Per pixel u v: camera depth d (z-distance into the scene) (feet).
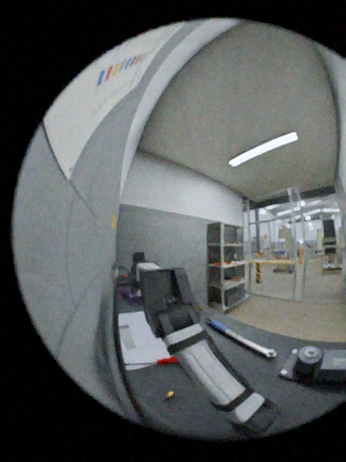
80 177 0.337
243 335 1.351
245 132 4.390
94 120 0.204
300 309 5.619
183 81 1.829
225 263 7.286
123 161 1.919
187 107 2.983
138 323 1.347
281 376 0.498
